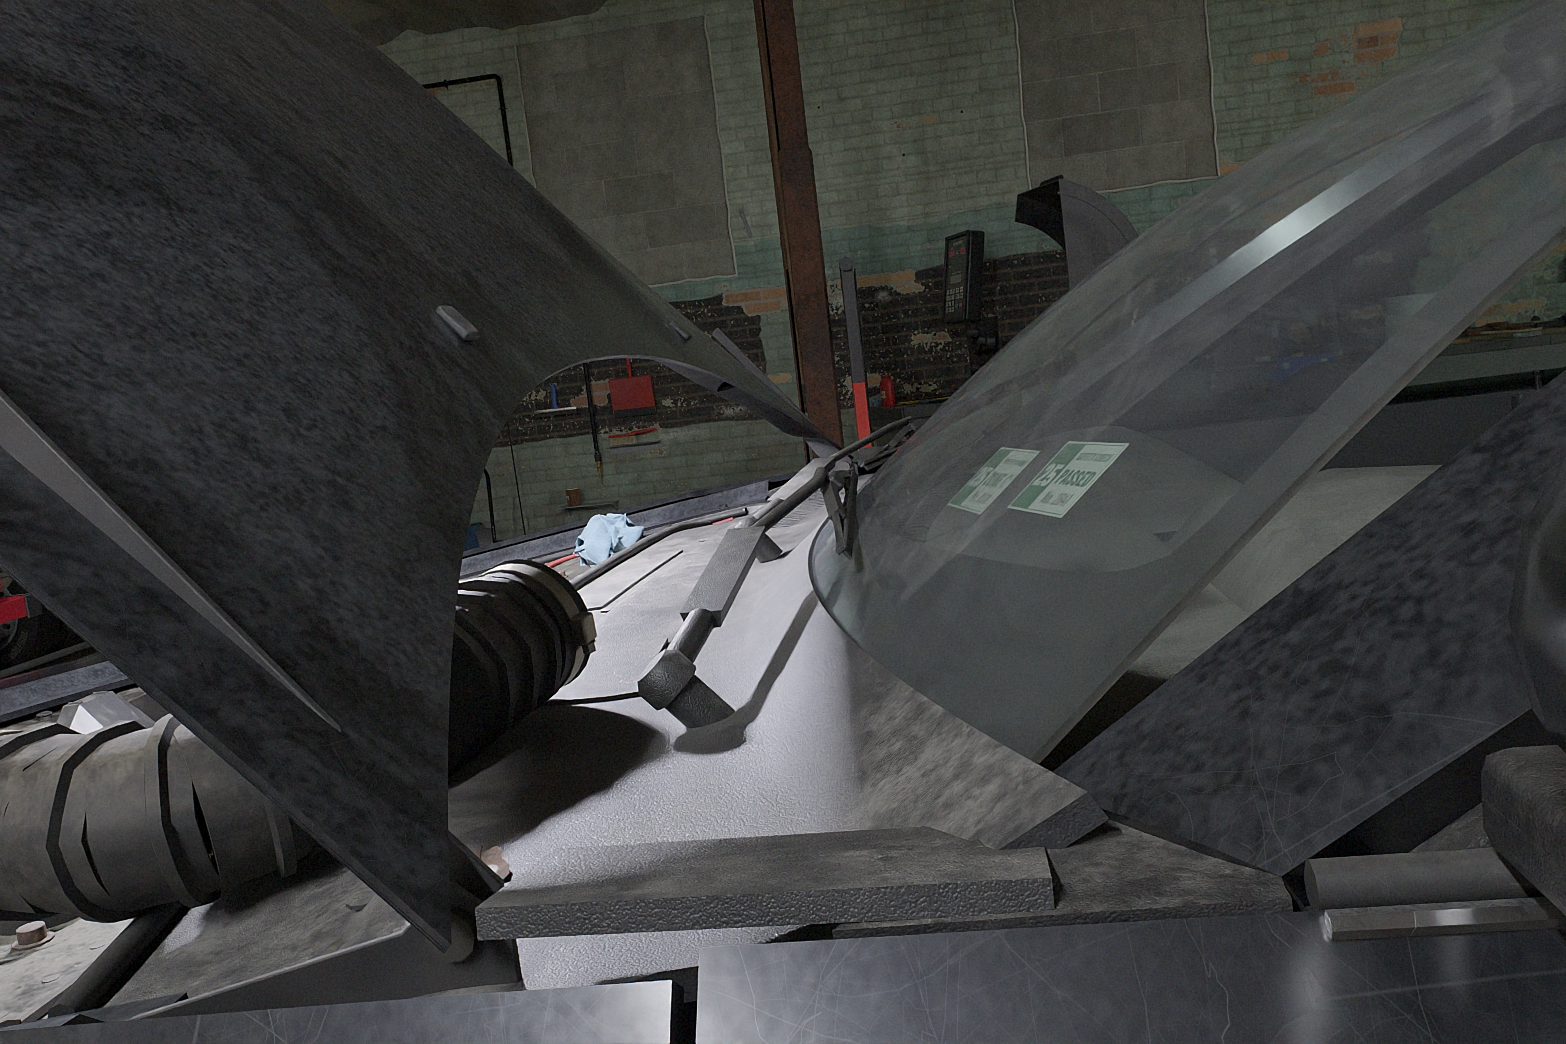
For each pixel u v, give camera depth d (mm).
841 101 6775
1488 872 342
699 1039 358
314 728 431
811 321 4892
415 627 525
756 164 6884
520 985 425
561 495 7310
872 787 501
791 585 959
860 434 3743
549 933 384
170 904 619
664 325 1516
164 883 575
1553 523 246
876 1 6680
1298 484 457
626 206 7015
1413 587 407
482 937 387
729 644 918
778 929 428
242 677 427
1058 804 397
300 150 886
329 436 604
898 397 6965
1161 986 342
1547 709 244
